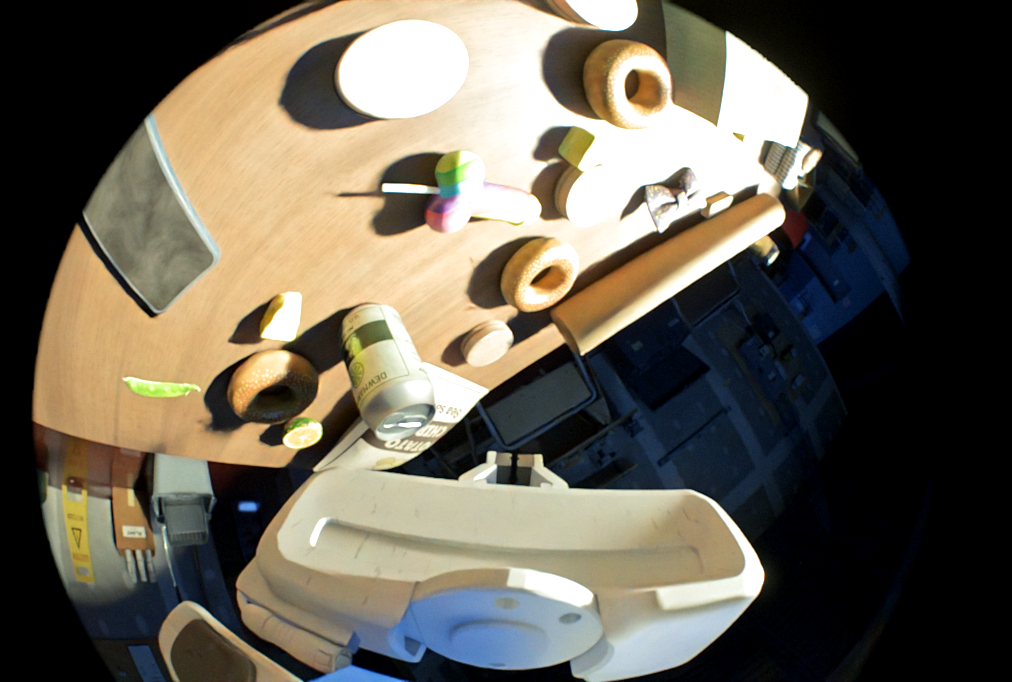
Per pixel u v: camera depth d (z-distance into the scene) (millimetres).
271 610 61
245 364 185
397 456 418
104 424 84
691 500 102
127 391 102
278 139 71
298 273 167
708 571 66
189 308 117
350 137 97
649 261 331
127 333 76
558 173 188
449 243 221
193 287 109
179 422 181
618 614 57
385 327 218
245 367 184
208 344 154
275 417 246
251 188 87
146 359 107
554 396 1050
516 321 392
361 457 378
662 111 100
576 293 396
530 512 103
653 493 111
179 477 729
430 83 73
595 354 3113
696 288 894
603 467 2890
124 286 52
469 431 2784
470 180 141
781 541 2507
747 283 2606
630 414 2287
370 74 54
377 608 61
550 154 166
